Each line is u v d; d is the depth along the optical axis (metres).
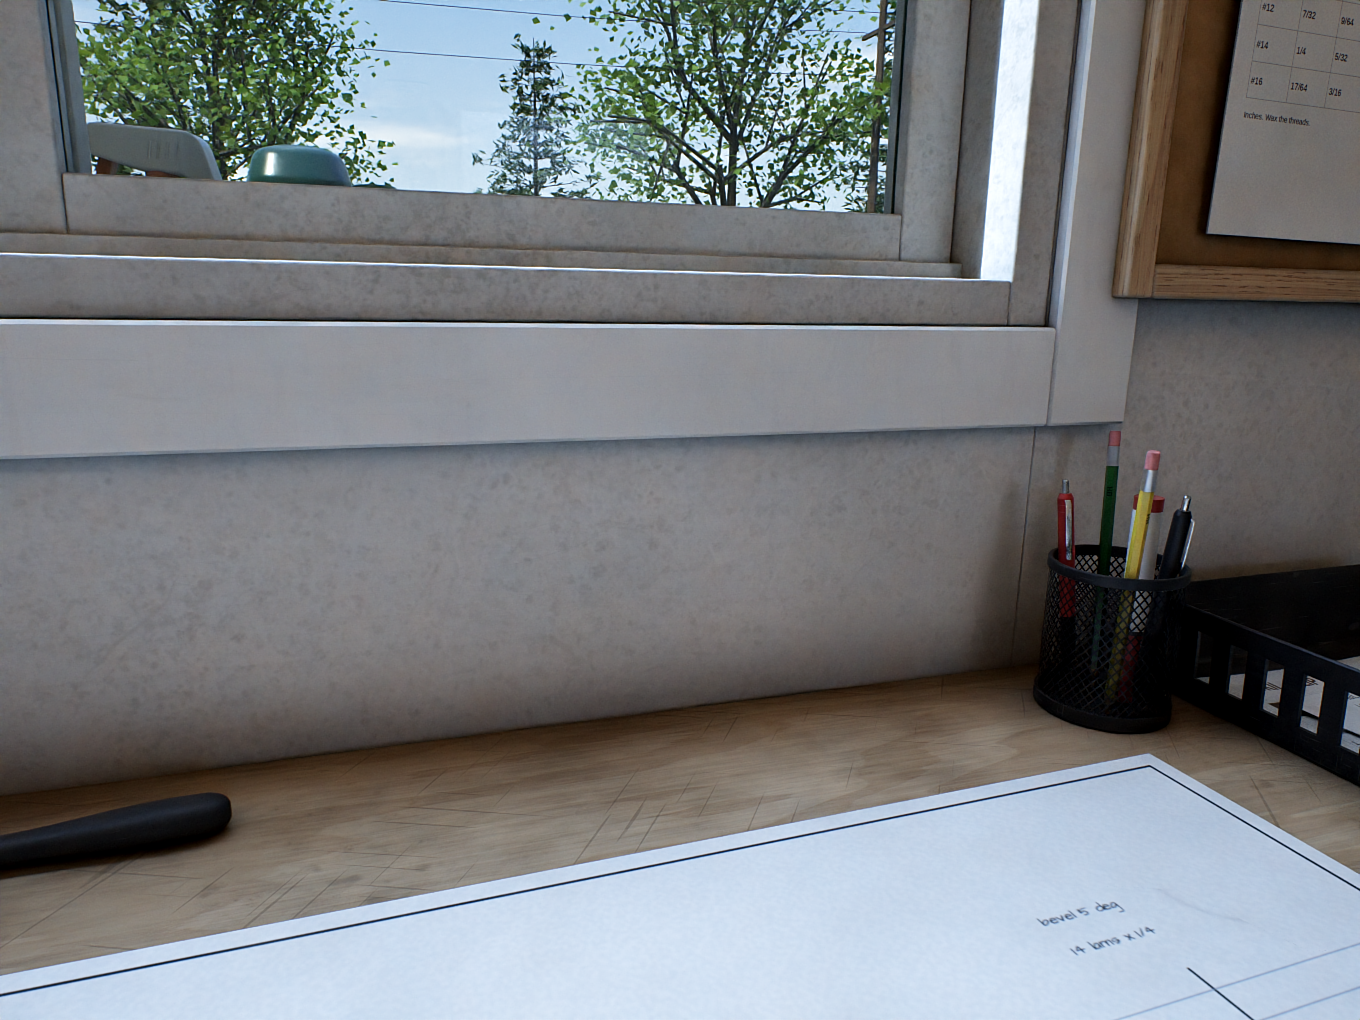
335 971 0.352
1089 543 0.663
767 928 0.380
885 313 0.572
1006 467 0.626
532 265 0.554
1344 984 0.354
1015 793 0.487
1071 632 0.600
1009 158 0.592
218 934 0.371
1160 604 0.558
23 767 0.474
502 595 0.534
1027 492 0.636
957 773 0.508
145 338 0.439
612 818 0.458
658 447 0.545
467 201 0.545
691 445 0.551
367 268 0.474
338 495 0.494
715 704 0.595
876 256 0.635
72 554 0.460
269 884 0.403
